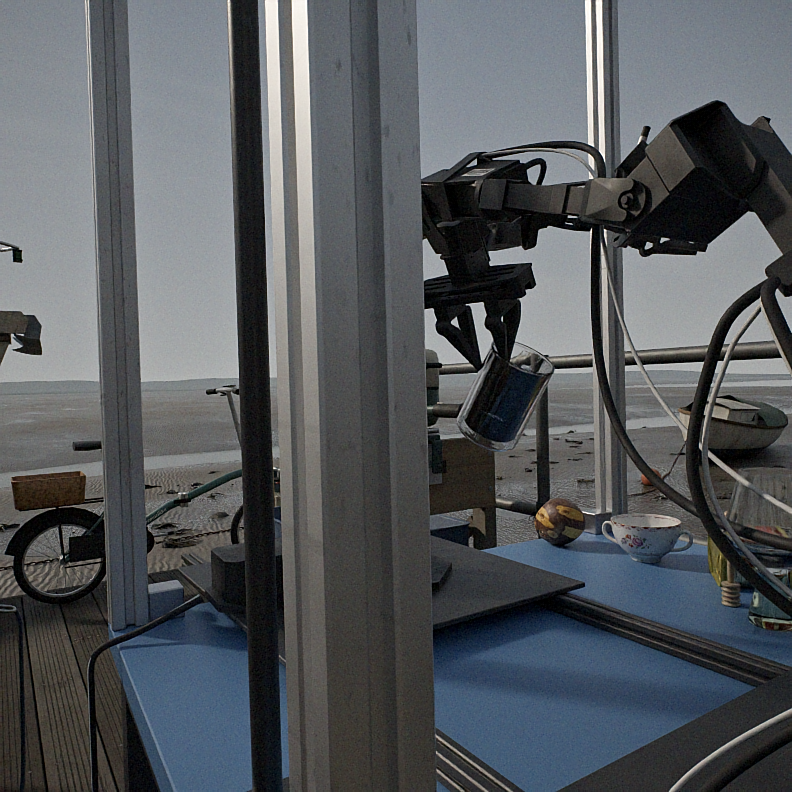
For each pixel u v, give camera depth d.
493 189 0.583
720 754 0.354
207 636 0.699
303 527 0.222
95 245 0.733
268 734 0.377
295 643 0.224
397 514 0.213
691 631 0.677
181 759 0.467
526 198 0.550
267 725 0.376
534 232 0.916
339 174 0.201
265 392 0.375
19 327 4.538
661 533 0.903
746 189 0.385
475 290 0.744
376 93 0.212
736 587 0.742
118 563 0.723
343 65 0.202
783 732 0.347
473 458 2.157
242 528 8.930
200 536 8.499
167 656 0.649
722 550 0.378
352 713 0.205
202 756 0.470
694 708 0.519
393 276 0.211
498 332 0.723
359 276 0.215
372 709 0.218
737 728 0.439
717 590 0.804
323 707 0.205
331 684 0.201
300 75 0.203
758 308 0.379
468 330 0.784
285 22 0.218
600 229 0.530
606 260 0.518
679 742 0.424
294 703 0.227
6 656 2.426
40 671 2.284
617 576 0.873
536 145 0.641
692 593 0.796
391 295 0.211
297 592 0.222
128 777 0.719
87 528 3.061
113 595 0.720
